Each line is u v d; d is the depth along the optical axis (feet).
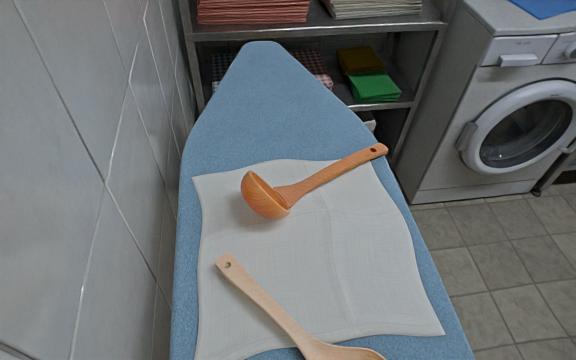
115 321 1.315
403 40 5.190
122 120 1.618
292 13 3.720
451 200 5.464
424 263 1.637
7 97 0.783
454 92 4.100
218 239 1.699
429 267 1.624
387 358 1.372
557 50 3.585
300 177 1.962
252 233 1.723
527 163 4.750
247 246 1.677
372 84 4.674
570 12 3.577
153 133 2.203
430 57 4.198
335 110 2.347
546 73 3.812
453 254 4.933
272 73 2.613
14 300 0.744
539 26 3.395
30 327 0.789
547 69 3.772
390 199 1.870
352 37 5.350
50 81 0.988
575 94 3.898
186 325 1.443
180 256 1.642
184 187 1.906
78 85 1.178
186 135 3.645
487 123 4.087
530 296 4.532
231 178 1.945
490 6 3.661
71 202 1.059
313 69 4.707
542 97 3.857
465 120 4.201
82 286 1.091
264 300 1.431
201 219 1.775
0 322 0.696
